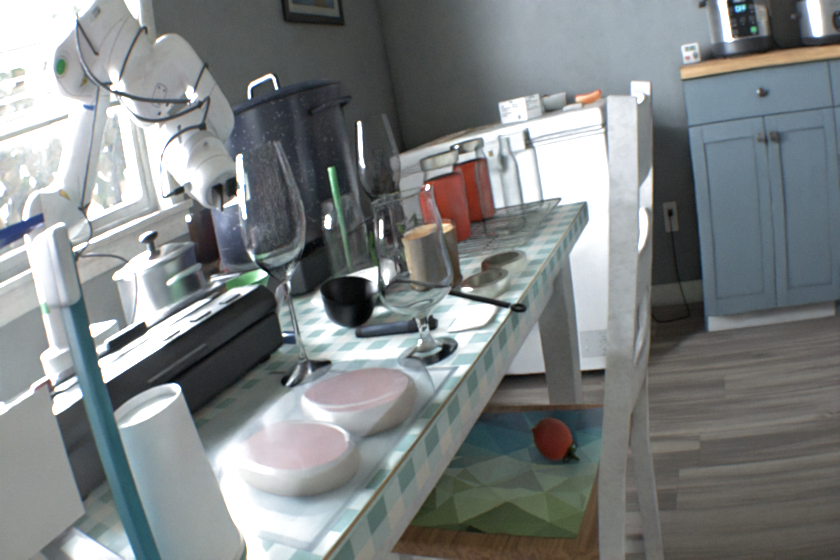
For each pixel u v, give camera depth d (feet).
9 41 4.324
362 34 9.479
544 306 3.467
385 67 10.063
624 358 2.155
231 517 1.331
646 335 2.590
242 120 3.425
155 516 1.153
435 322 2.360
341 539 1.282
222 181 2.452
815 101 5.481
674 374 6.661
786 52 5.516
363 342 2.496
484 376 2.024
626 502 4.954
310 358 2.500
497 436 3.593
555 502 2.813
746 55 6.489
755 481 4.368
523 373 7.882
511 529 2.733
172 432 1.182
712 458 4.955
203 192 2.384
